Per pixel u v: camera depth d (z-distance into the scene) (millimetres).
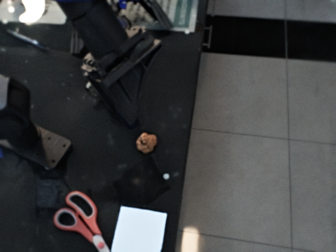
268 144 1794
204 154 1791
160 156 662
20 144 646
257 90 1971
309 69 2020
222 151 1792
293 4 2303
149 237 586
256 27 2221
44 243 594
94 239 573
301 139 1794
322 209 1604
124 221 603
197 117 1909
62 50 823
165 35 824
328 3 2284
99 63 416
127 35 441
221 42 2178
